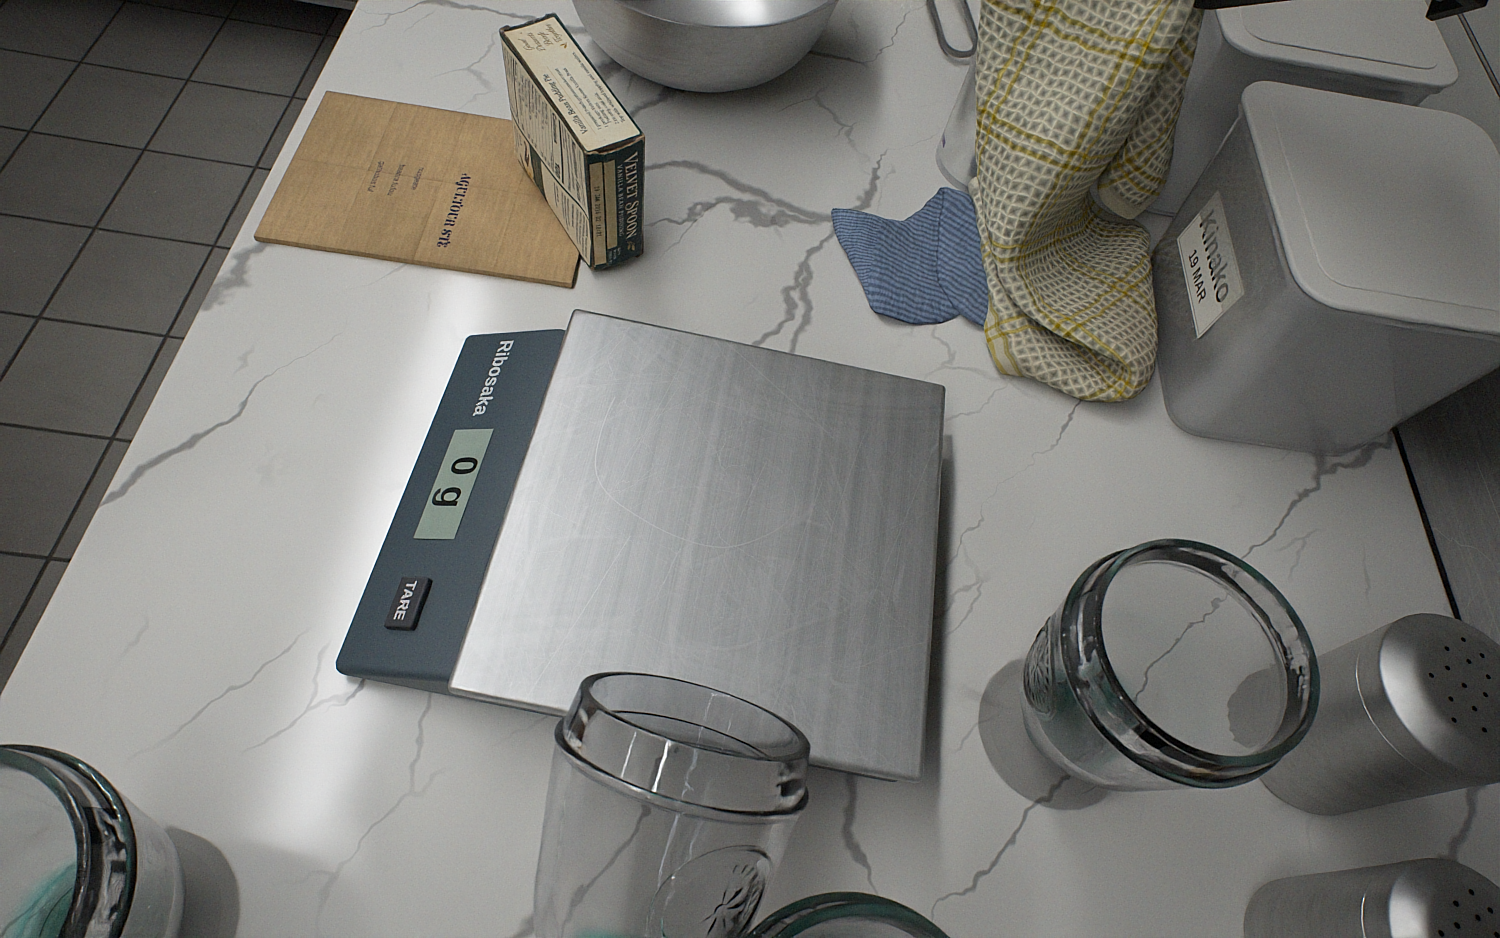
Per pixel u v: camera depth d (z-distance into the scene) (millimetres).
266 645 401
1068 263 553
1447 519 504
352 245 510
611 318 458
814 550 409
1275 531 501
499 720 398
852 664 385
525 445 428
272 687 392
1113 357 506
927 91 652
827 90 638
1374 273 416
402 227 521
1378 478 529
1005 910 386
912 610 400
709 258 546
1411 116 482
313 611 411
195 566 414
